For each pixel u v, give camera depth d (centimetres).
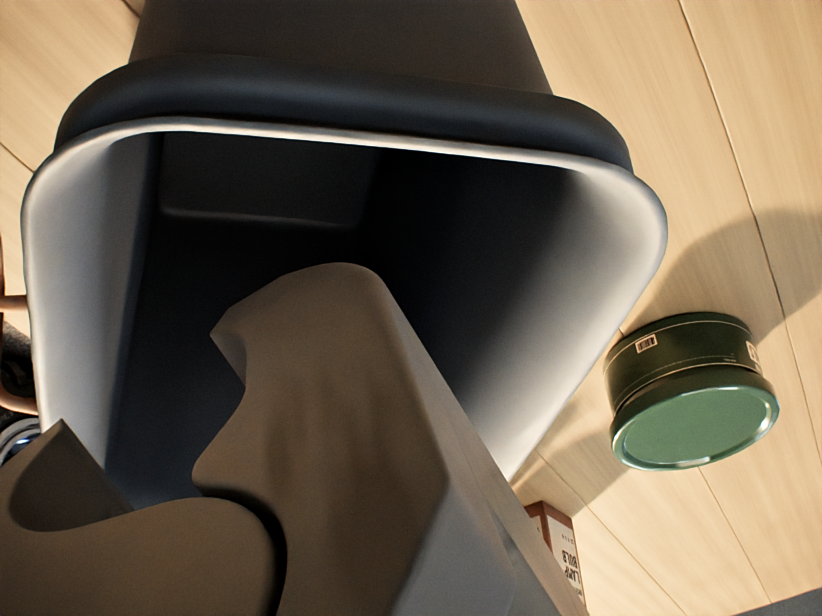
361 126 19.0
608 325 23.6
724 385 46.5
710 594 88.3
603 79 36.2
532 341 25.8
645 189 19.6
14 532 11.0
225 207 39.6
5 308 23.3
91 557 9.4
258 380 10.9
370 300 11.3
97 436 29.0
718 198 42.3
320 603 6.9
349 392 9.5
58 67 33.2
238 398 36.2
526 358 26.2
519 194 25.3
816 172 41.3
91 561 9.3
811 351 53.8
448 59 22.0
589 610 87.4
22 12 31.0
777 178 41.5
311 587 7.2
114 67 33.6
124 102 18.2
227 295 38.2
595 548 74.5
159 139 34.1
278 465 9.0
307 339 11.2
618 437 49.5
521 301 25.7
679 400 47.1
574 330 24.4
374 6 23.0
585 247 22.8
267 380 10.8
